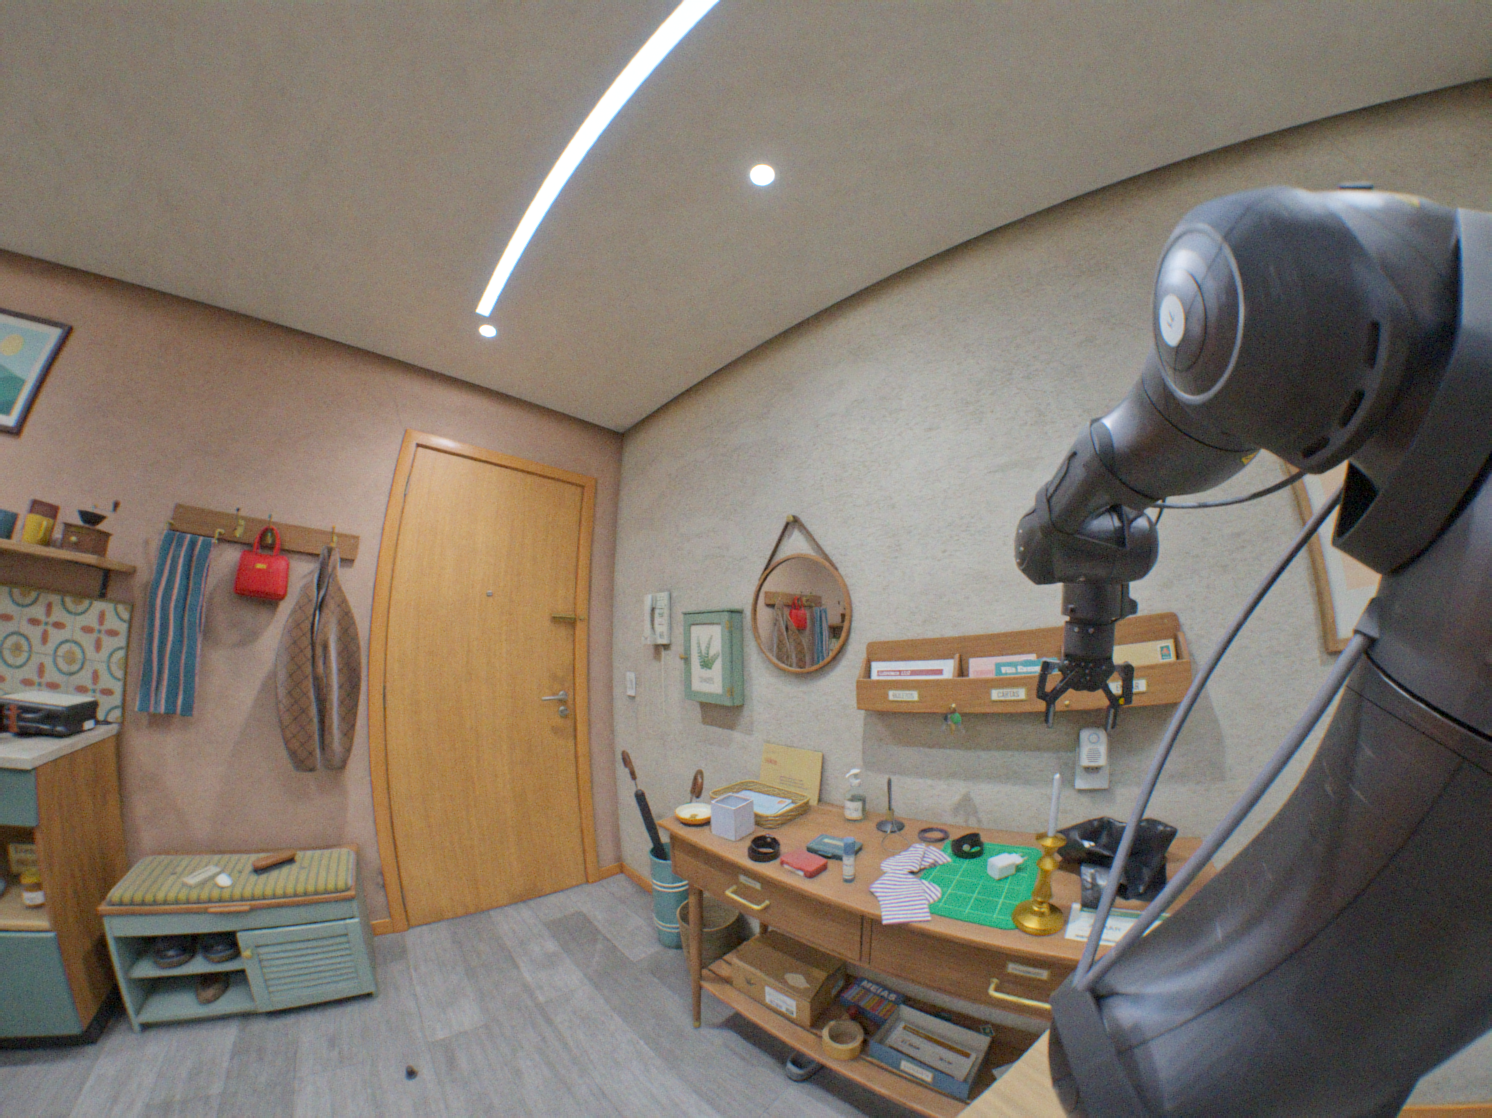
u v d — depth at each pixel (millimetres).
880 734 1020
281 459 977
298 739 815
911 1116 419
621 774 1816
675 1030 745
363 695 1107
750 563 1450
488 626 1561
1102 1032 68
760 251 1101
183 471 682
